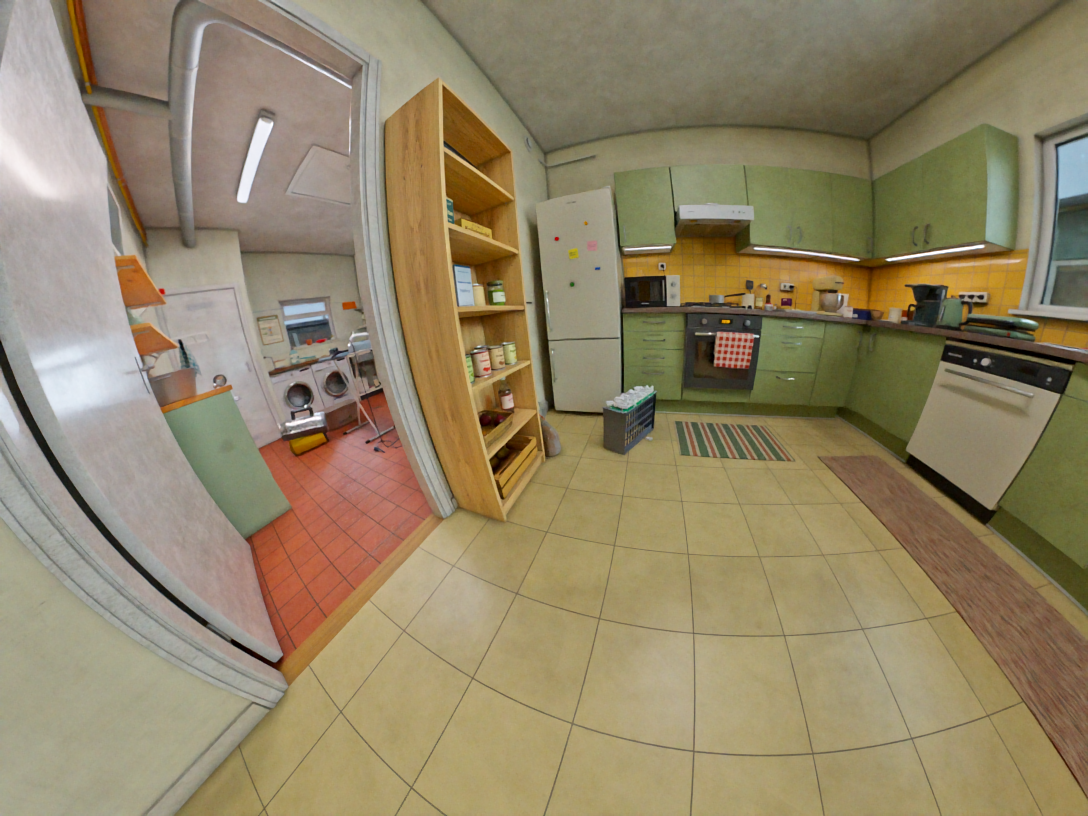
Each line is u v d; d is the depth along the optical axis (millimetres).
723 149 1279
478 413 1146
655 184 1414
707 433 1519
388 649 425
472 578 709
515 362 1132
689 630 471
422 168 502
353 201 514
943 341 454
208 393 545
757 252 1518
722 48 515
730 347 1417
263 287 1885
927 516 399
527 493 1166
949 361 427
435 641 478
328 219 1865
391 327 717
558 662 443
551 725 293
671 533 830
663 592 606
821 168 992
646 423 1725
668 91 945
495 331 1199
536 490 1185
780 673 281
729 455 1239
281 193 1103
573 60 752
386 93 411
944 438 452
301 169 986
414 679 363
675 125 1297
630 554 772
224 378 724
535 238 1795
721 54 555
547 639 508
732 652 377
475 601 623
